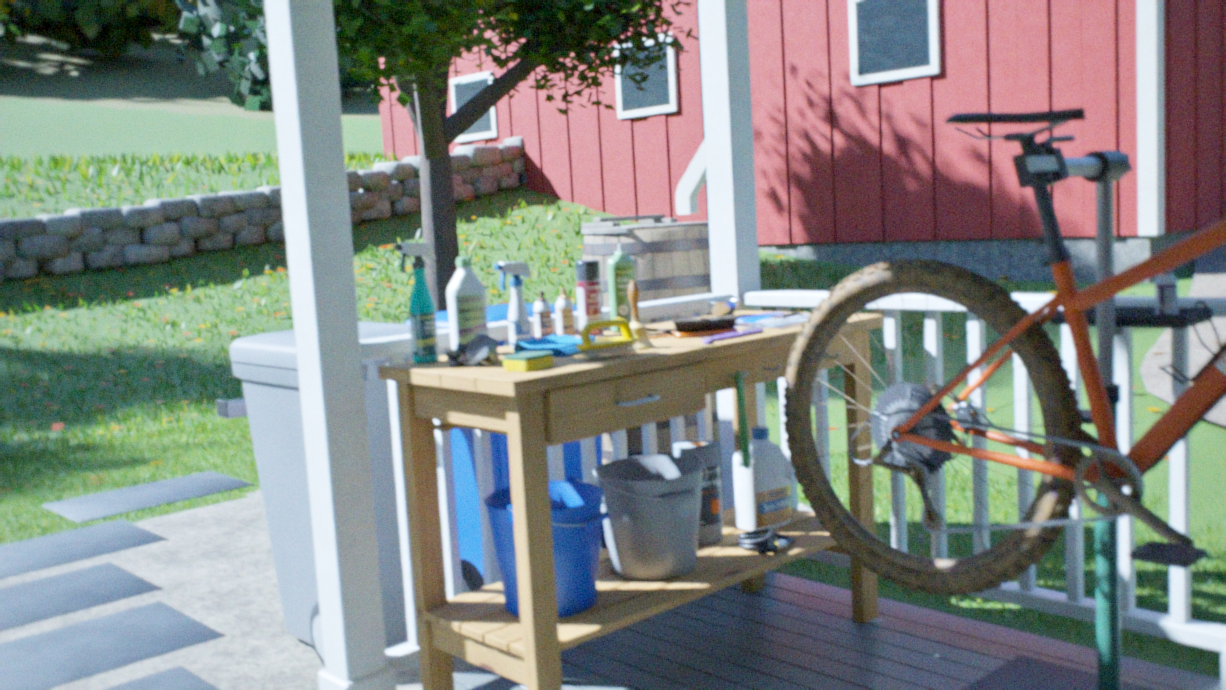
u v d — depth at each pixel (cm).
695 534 289.3
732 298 359.1
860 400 316.8
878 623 322.2
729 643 314.1
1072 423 225.4
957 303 241.3
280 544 329.1
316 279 261.5
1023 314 230.6
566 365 250.5
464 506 362.4
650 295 379.3
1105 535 253.7
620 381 253.2
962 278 238.4
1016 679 277.7
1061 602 294.9
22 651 339.2
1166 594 332.9
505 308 369.7
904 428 245.4
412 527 272.0
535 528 241.2
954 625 317.6
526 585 241.8
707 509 311.9
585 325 256.6
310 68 258.2
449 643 269.1
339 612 270.6
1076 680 275.2
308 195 259.2
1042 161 221.4
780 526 325.4
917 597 342.4
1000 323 233.4
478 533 359.2
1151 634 278.8
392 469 317.2
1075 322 222.4
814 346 269.1
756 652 306.7
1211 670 279.9
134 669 321.0
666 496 279.2
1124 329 276.2
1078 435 225.8
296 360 300.0
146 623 357.5
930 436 245.9
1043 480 231.5
